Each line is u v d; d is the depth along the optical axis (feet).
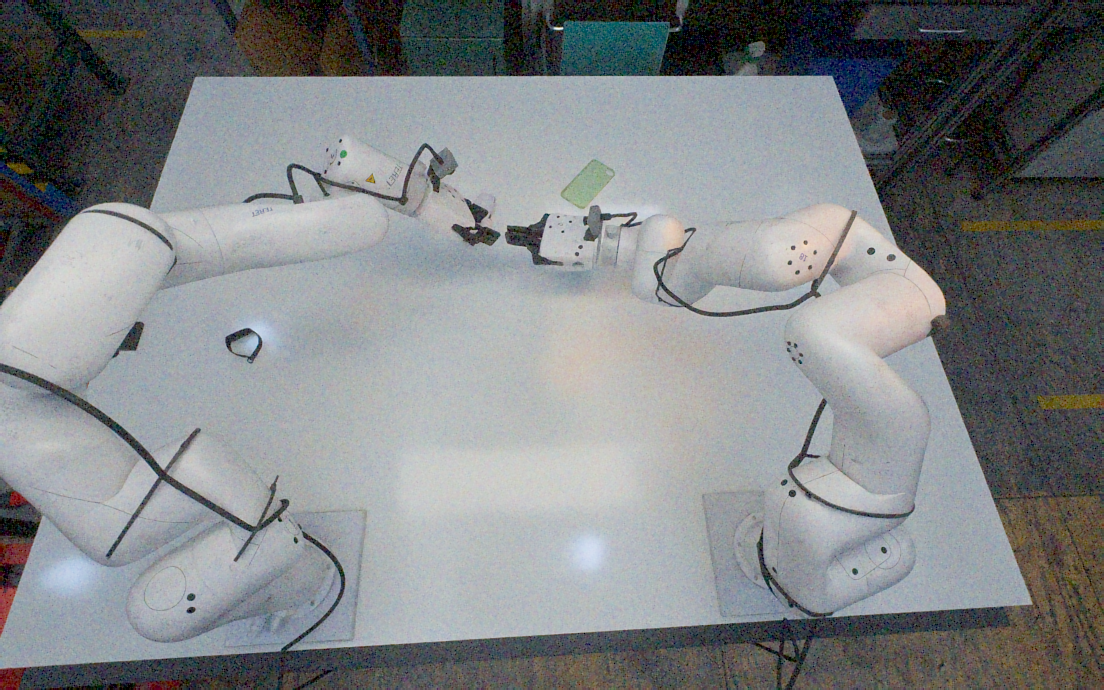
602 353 3.324
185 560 1.774
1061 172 6.743
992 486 5.419
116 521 1.623
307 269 3.497
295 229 2.000
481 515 2.886
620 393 3.216
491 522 2.873
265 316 3.341
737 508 2.900
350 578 2.679
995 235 6.797
